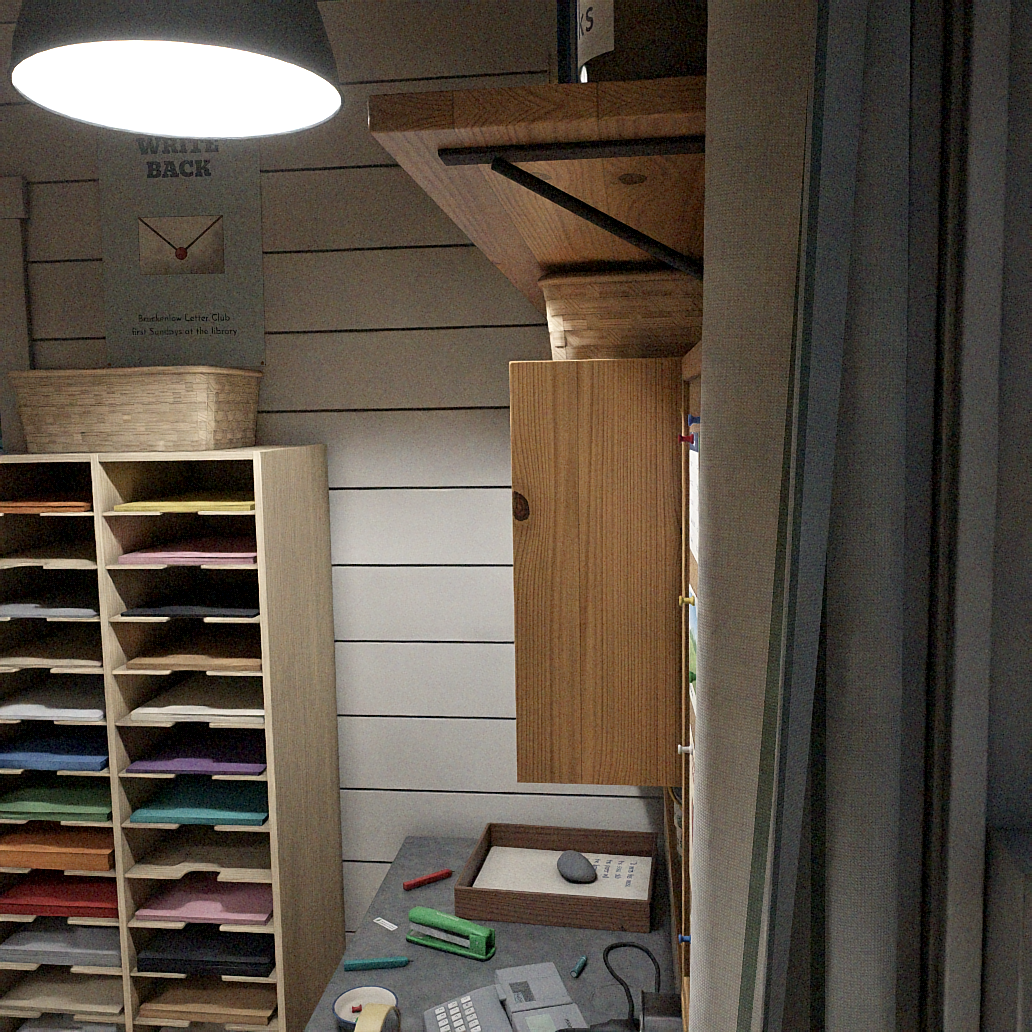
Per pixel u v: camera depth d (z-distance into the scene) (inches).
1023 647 17.33
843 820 15.27
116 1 32.13
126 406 61.14
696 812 15.96
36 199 71.81
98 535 60.02
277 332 71.27
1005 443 17.01
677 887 49.32
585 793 71.49
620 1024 41.68
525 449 38.57
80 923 63.04
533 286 46.97
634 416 37.93
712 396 15.34
